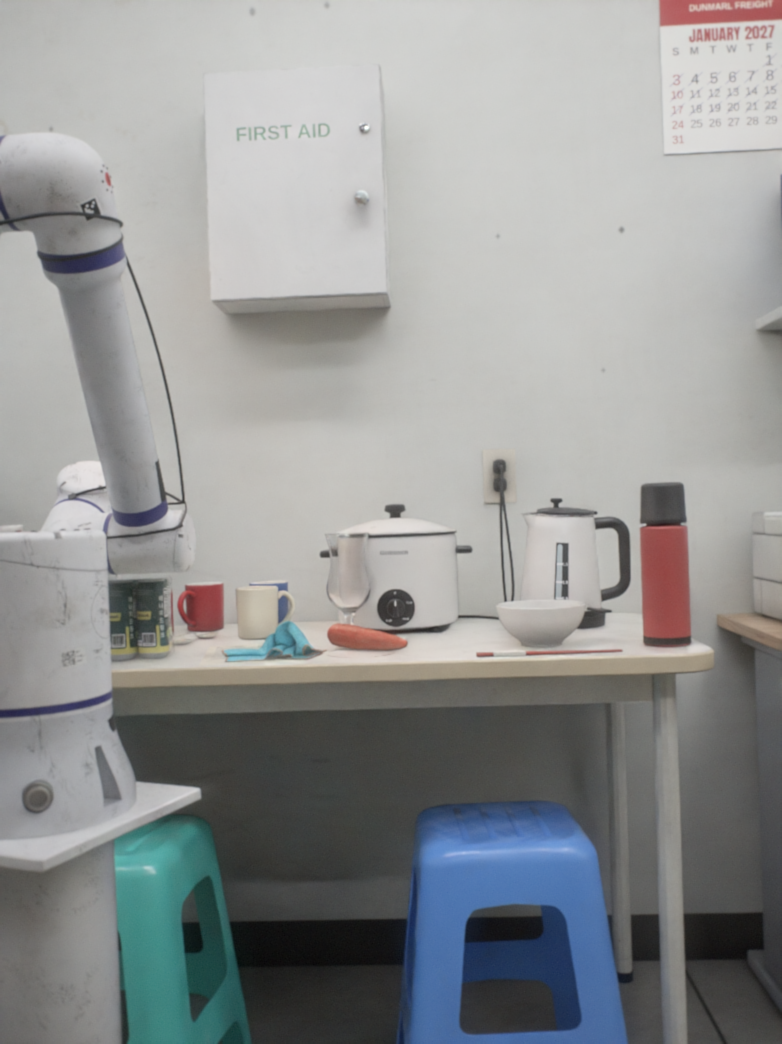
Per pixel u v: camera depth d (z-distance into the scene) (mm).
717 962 2179
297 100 2060
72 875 997
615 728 2094
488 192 2196
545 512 1935
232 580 2228
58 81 2231
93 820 988
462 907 1564
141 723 2240
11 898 977
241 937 2233
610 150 2184
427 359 2205
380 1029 1947
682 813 2193
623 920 2098
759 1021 1928
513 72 2190
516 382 2198
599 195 2186
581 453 2194
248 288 2069
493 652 1602
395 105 2202
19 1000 978
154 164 2225
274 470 2221
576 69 2185
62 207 1301
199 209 2222
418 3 2197
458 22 2194
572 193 2188
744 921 2188
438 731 2213
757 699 2049
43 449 2242
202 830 1763
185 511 1628
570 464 2195
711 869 2192
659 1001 2018
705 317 2180
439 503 2207
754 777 2186
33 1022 980
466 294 2200
